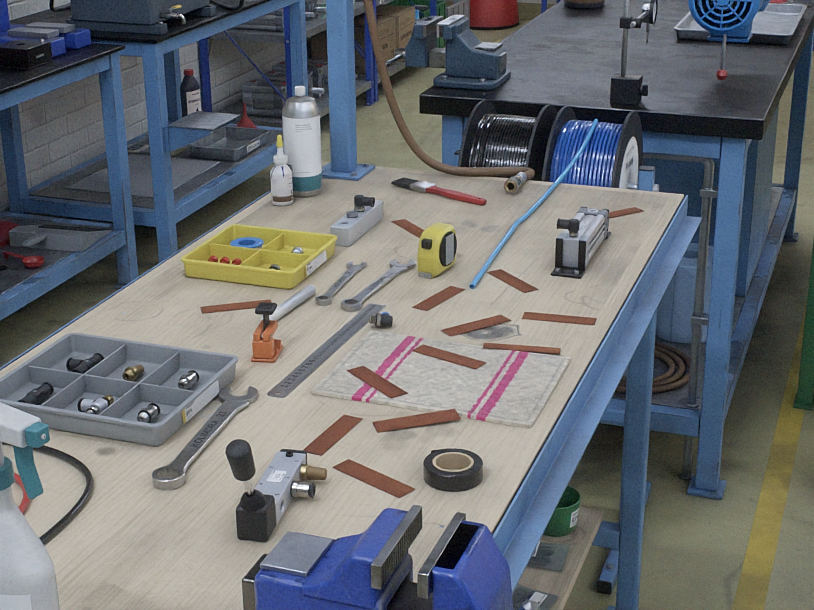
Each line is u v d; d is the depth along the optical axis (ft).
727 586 9.305
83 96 16.966
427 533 4.483
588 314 6.222
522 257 6.934
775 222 14.532
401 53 10.451
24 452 3.456
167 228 14.924
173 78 18.449
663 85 10.201
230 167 16.548
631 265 6.812
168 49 14.487
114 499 4.707
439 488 4.742
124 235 14.404
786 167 15.606
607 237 7.175
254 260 6.768
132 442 5.088
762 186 12.949
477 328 6.068
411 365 5.684
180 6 14.527
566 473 5.119
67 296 14.433
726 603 9.119
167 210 14.847
